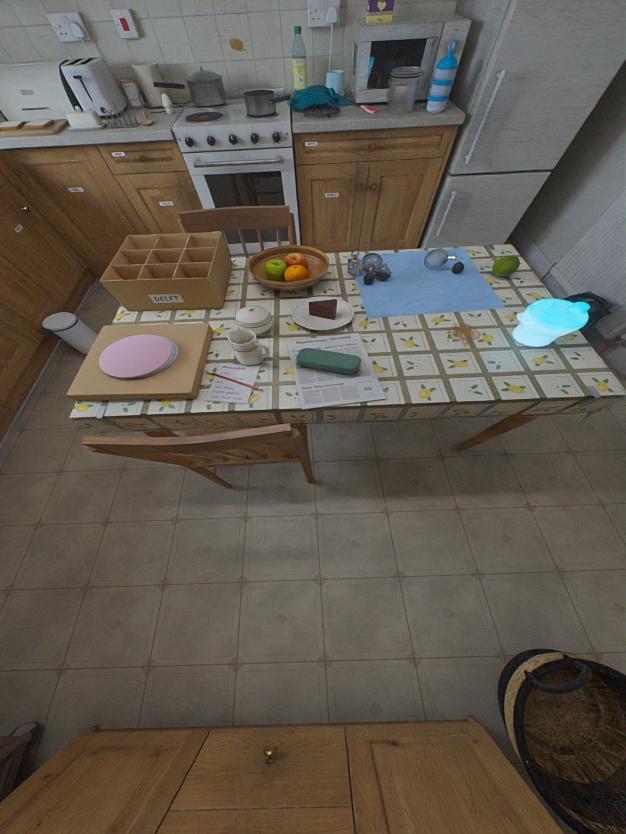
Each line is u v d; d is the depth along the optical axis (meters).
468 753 0.740
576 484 1.265
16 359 1.505
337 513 1.233
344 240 1.935
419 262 0.972
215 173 1.511
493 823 0.569
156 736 0.833
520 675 0.815
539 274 2.056
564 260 1.760
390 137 1.415
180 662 0.989
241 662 0.984
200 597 1.088
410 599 1.063
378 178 1.583
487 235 1.906
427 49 1.255
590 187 1.667
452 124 1.350
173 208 1.697
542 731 0.873
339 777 0.680
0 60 1.442
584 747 0.849
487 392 0.685
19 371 1.516
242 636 1.021
